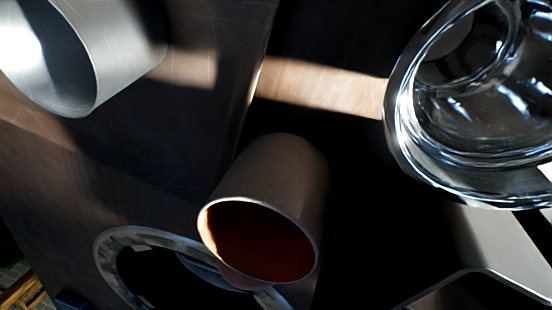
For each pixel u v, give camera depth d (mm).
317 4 155
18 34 152
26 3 147
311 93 185
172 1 175
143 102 230
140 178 270
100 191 336
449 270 91
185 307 571
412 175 97
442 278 92
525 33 125
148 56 171
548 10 102
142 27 162
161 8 180
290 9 161
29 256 558
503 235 104
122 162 273
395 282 115
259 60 164
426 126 115
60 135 277
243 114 189
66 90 168
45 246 500
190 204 266
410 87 99
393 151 94
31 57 159
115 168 271
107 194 335
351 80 173
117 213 354
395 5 144
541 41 115
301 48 171
